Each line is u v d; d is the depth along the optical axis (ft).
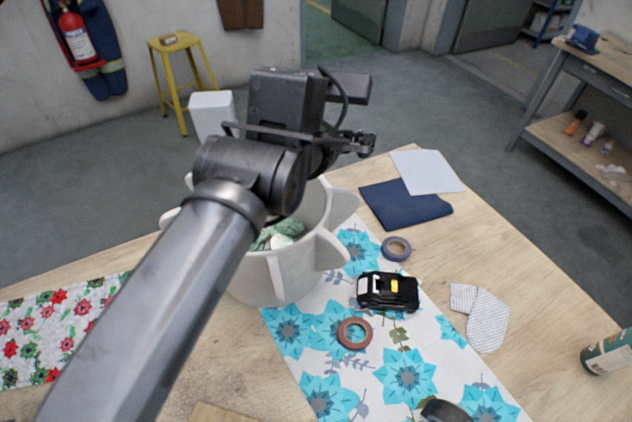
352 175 2.825
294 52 9.154
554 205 6.473
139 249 2.286
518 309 2.052
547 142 6.583
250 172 0.733
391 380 1.768
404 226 2.448
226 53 8.248
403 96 8.984
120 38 6.746
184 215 0.669
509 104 8.966
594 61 4.929
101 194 6.377
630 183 5.689
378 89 9.189
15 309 1.926
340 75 1.143
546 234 5.981
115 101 7.771
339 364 1.821
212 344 1.878
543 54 11.612
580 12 6.357
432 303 2.074
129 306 0.530
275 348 1.876
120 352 0.477
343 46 11.057
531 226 6.099
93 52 6.246
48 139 7.539
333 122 8.092
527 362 1.828
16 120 6.813
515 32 11.570
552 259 5.617
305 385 1.744
